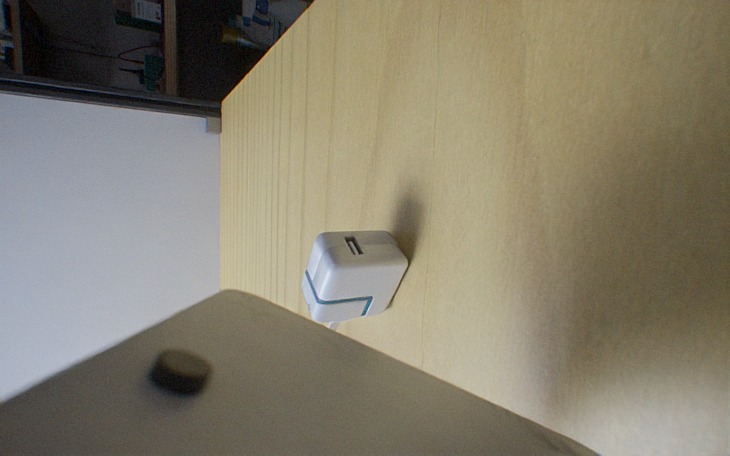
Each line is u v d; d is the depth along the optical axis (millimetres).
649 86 107
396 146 218
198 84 1443
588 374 124
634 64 110
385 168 229
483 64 160
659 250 106
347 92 271
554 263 133
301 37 351
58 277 687
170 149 747
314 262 202
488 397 161
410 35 204
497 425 59
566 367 130
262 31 1088
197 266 798
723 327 94
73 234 690
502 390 155
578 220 126
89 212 697
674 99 102
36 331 682
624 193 113
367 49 245
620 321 115
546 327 137
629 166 112
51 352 697
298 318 66
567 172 129
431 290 193
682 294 101
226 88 1492
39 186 658
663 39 104
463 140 171
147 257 752
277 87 421
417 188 202
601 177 119
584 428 125
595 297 121
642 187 109
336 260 187
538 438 63
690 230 99
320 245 197
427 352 197
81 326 714
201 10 1415
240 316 52
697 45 97
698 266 98
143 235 743
